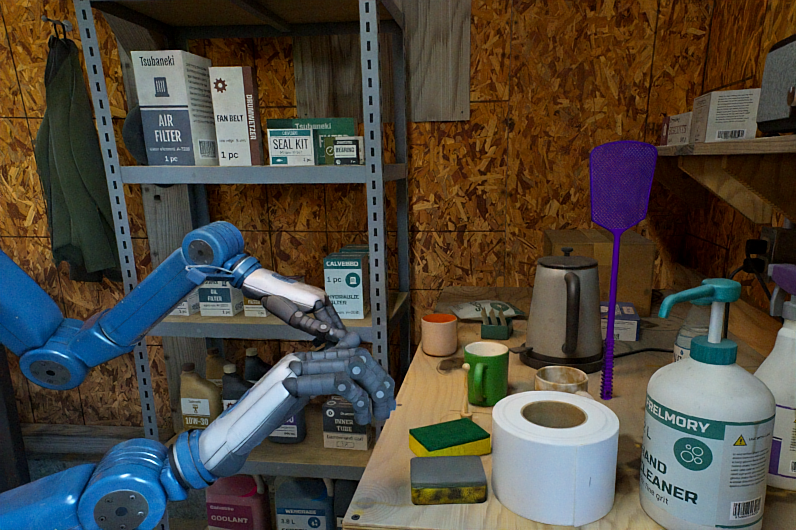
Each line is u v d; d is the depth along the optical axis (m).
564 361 1.132
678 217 1.784
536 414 0.758
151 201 1.951
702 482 0.623
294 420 1.656
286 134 1.444
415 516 0.691
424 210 1.888
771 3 1.300
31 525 0.568
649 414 0.666
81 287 2.138
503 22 1.719
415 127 1.828
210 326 1.514
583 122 1.754
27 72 1.965
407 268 1.770
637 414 0.955
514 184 1.827
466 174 1.841
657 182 1.767
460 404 1.000
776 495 0.734
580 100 1.741
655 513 0.671
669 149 1.218
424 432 0.832
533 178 1.814
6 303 1.041
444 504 0.714
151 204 1.954
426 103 1.793
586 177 1.792
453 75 1.763
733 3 1.506
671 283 1.835
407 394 1.046
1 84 1.988
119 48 1.840
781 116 0.905
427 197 1.877
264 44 1.832
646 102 1.718
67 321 1.167
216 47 1.856
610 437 0.664
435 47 1.751
